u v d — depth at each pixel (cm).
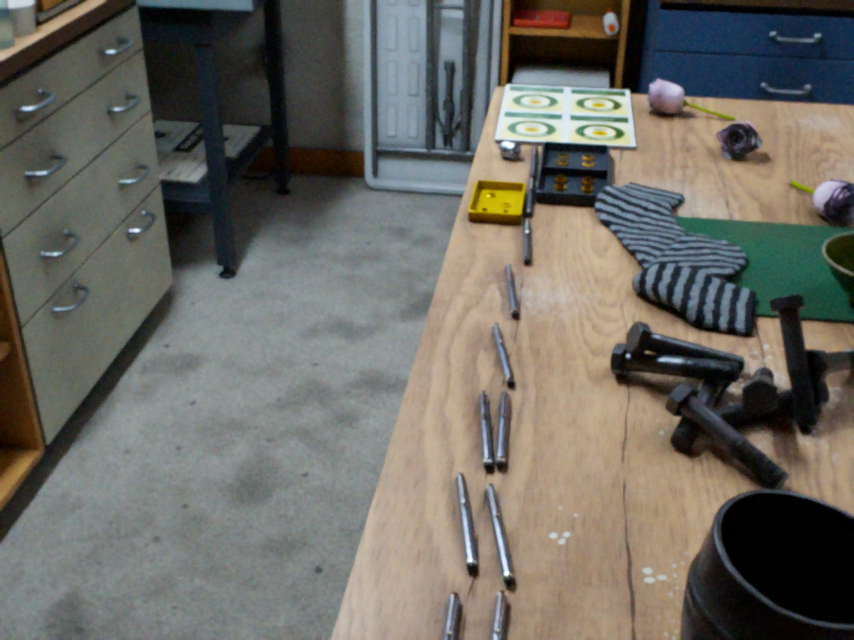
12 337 210.1
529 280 123.8
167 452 238.5
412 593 79.6
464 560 82.7
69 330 233.3
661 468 93.0
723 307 115.5
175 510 221.2
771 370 104.0
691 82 278.9
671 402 95.5
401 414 99.9
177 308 296.1
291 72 366.2
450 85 349.4
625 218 136.9
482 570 81.8
